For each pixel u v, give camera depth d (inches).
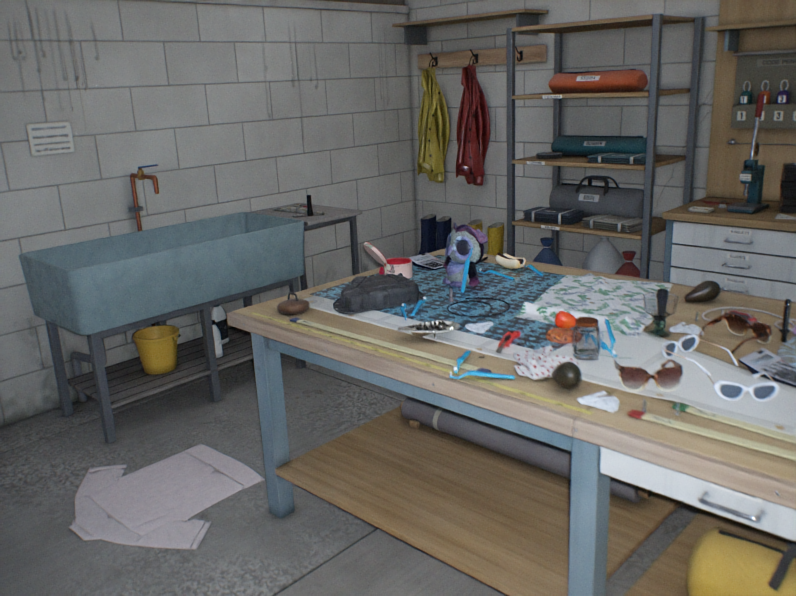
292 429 135.25
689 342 78.75
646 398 68.30
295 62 178.99
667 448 59.20
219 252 141.80
